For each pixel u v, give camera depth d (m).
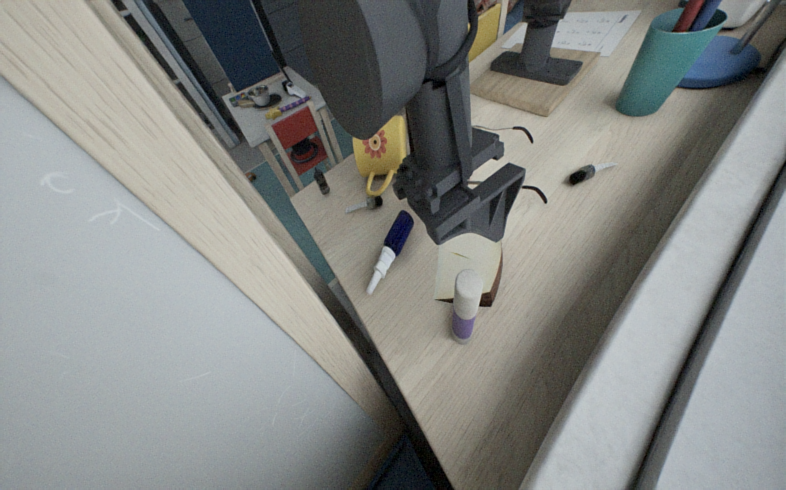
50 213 0.122
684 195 0.327
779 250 0.193
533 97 0.486
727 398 0.153
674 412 0.158
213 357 0.190
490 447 0.220
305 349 0.240
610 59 0.533
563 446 0.158
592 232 0.320
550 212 0.349
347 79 0.115
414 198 0.191
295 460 0.297
